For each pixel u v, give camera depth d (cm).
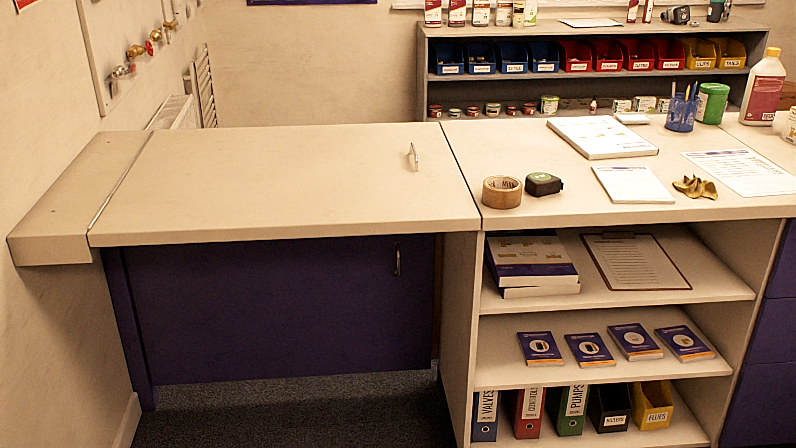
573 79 416.1
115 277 204.8
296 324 221.3
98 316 197.7
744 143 195.8
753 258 179.0
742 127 208.1
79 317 183.5
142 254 203.7
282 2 378.4
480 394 194.2
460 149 190.9
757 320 180.2
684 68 390.7
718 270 188.8
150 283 208.7
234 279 211.0
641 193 163.0
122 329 213.9
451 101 415.1
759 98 204.6
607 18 392.9
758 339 181.9
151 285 209.1
